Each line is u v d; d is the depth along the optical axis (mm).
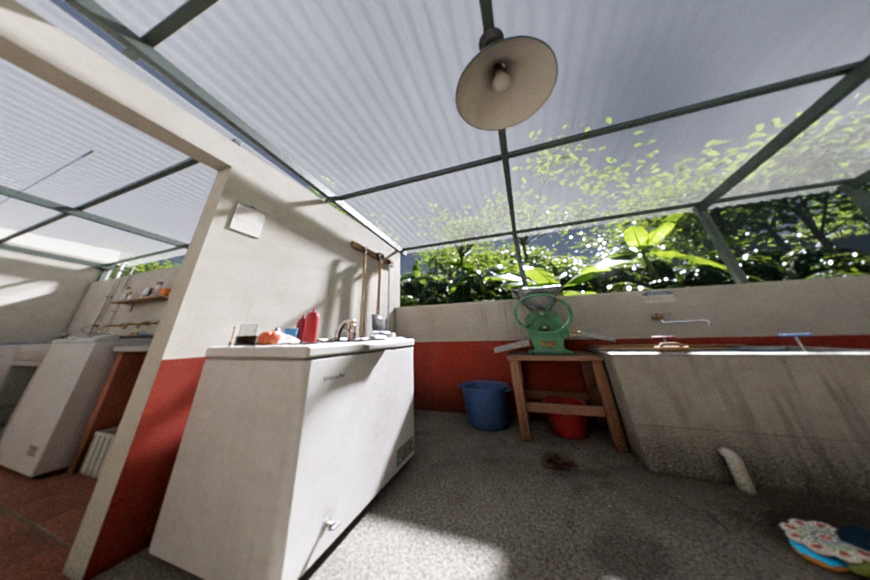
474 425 1824
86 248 3394
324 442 838
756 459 1101
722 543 799
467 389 1912
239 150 1412
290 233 1640
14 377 1892
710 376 1244
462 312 2512
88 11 877
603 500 1016
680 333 1864
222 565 680
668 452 1202
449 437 1678
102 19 905
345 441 926
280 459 732
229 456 797
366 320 2257
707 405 1212
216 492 767
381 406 1176
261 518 688
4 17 770
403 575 720
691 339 1829
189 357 1038
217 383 931
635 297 2044
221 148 1319
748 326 1749
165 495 832
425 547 813
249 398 853
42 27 836
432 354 2465
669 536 832
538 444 1539
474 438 1651
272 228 1520
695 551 773
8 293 2816
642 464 1267
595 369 1582
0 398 1829
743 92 1237
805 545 758
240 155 1412
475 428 1820
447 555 782
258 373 878
